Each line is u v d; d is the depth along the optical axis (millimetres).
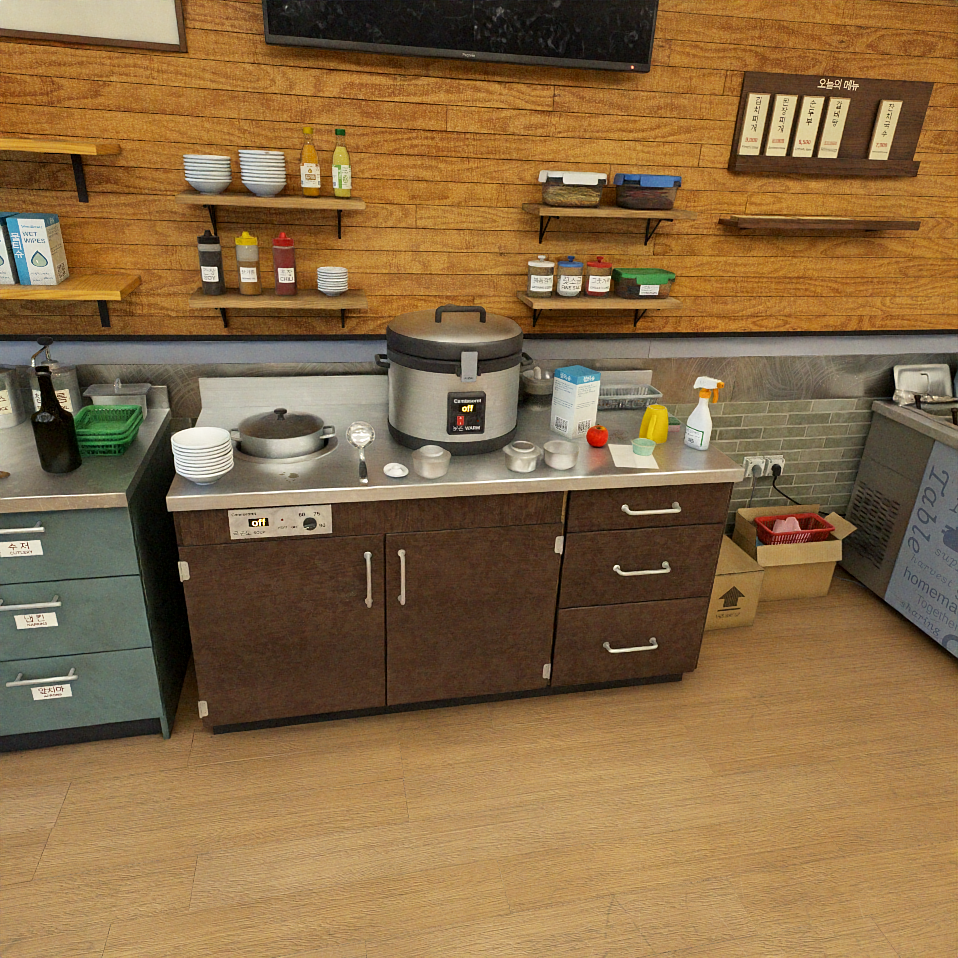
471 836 1961
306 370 2508
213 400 2433
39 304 2226
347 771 2143
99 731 2202
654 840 1976
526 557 2144
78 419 2070
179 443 1870
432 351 2018
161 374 2415
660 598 2315
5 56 1971
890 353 2978
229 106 2118
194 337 2355
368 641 2148
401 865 1874
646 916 1781
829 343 2899
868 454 3084
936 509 2760
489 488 2006
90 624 1999
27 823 1949
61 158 2087
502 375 2104
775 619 2953
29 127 2044
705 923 1773
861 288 2789
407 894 1804
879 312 2849
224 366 2446
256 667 2104
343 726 2306
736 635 2841
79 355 2339
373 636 2145
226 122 2133
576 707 2430
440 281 2445
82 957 1645
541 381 2499
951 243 2791
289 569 1997
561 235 2468
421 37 2064
